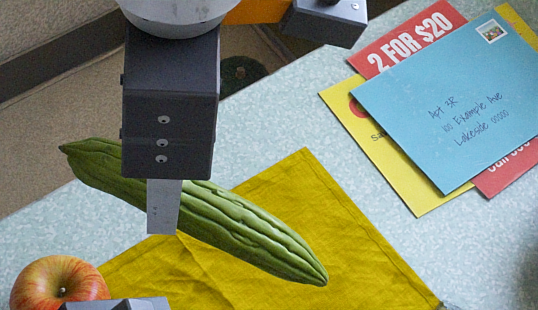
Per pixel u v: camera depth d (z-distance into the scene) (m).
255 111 1.267
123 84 0.706
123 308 0.842
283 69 1.301
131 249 1.161
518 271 1.218
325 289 1.172
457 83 1.319
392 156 1.263
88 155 0.869
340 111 1.282
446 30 1.360
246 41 1.655
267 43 1.669
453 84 1.317
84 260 1.083
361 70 1.312
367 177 1.247
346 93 1.295
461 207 1.247
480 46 1.351
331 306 1.164
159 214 0.857
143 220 1.181
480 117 1.300
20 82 1.788
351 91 1.291
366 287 1.180
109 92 1.572
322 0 0.736
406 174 1.254
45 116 1.539
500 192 1.264
